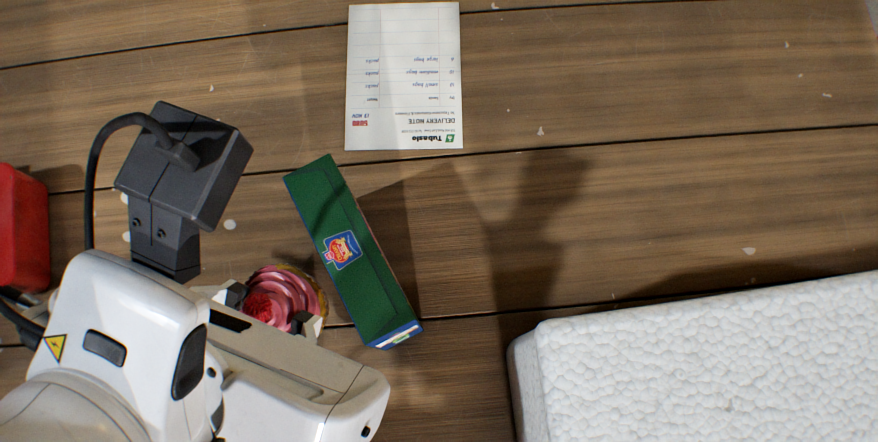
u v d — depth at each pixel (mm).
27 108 615
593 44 618
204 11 634
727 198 582
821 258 568
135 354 259
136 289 261
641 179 587
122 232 585
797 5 626
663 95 605
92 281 263
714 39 618
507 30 622
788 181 585
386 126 601
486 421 543
